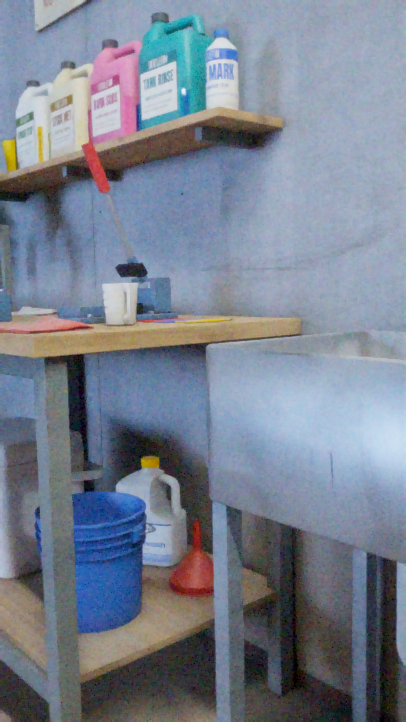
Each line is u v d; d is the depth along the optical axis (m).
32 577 1.754
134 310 1.427
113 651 1.387
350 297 1.484
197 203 1.835
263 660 1.789
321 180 1.516
